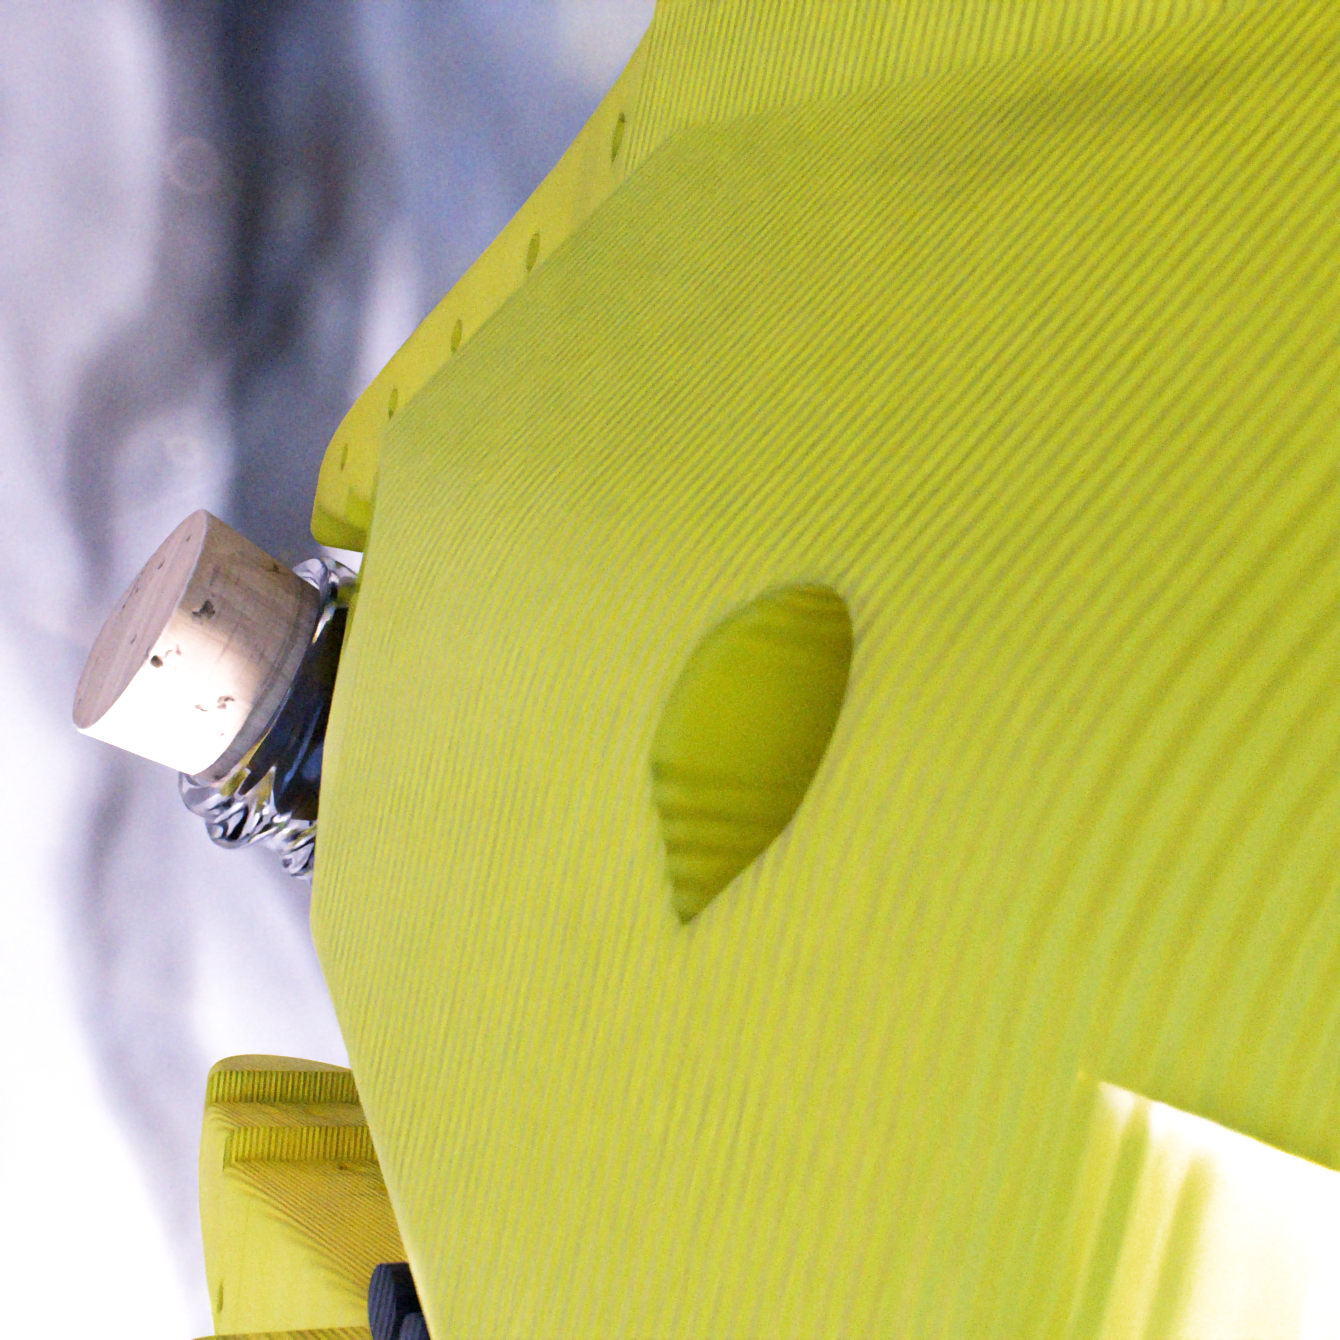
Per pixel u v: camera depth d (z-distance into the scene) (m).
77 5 0.105
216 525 0.095
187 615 0.090
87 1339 0.126
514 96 0.119
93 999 0.120
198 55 0.109
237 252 0.113
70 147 0.107
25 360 0.109
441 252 0.119
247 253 0.113
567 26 0.120
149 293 0.111
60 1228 0.123
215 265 0.113
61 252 0.108
